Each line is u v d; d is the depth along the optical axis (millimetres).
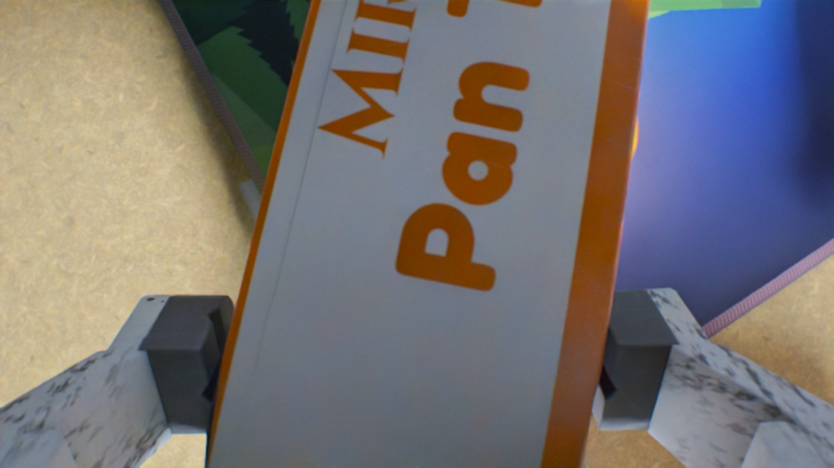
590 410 86
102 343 202
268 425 84
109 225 209
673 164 215
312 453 84
